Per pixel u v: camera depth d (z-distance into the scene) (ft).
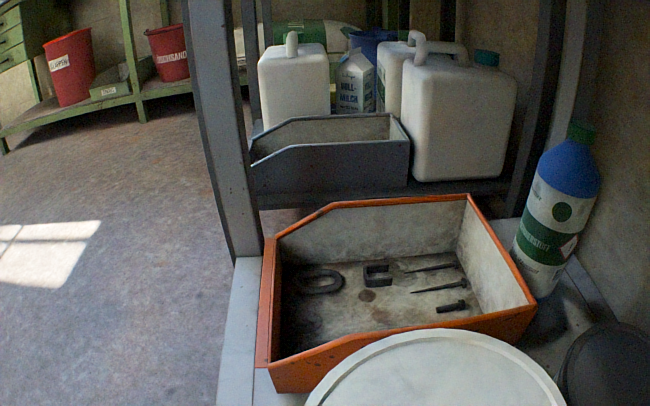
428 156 1.939
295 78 2.165
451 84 1.698
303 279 1.450
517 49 1.986
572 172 0.932
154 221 2.701
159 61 4.486
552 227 1.036
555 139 1.441
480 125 1.843
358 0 5.679
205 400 1.452
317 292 1.362
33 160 4.128
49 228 2.623
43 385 1.314
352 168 1.959
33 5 3.516
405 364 0.651
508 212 2.016
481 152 1.945
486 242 1.225
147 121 4.803
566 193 0.953
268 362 0.943
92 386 1.405
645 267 1.045
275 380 0.962
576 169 0.926
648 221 1.036
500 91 1.726
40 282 2.026
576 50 1.148
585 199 0.932
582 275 1.350
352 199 1.959
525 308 0.872
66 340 1.632
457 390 0.586
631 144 1.119
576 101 1.244
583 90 1.212
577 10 1.057
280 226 2.618
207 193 3.035
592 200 0.943
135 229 2.612
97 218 2.752
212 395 1.481
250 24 2.564
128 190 3.144
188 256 2.348
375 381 0.622
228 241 1.919
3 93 5.483
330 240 1.455
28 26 3.551
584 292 1.263
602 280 1.358
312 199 1.966
